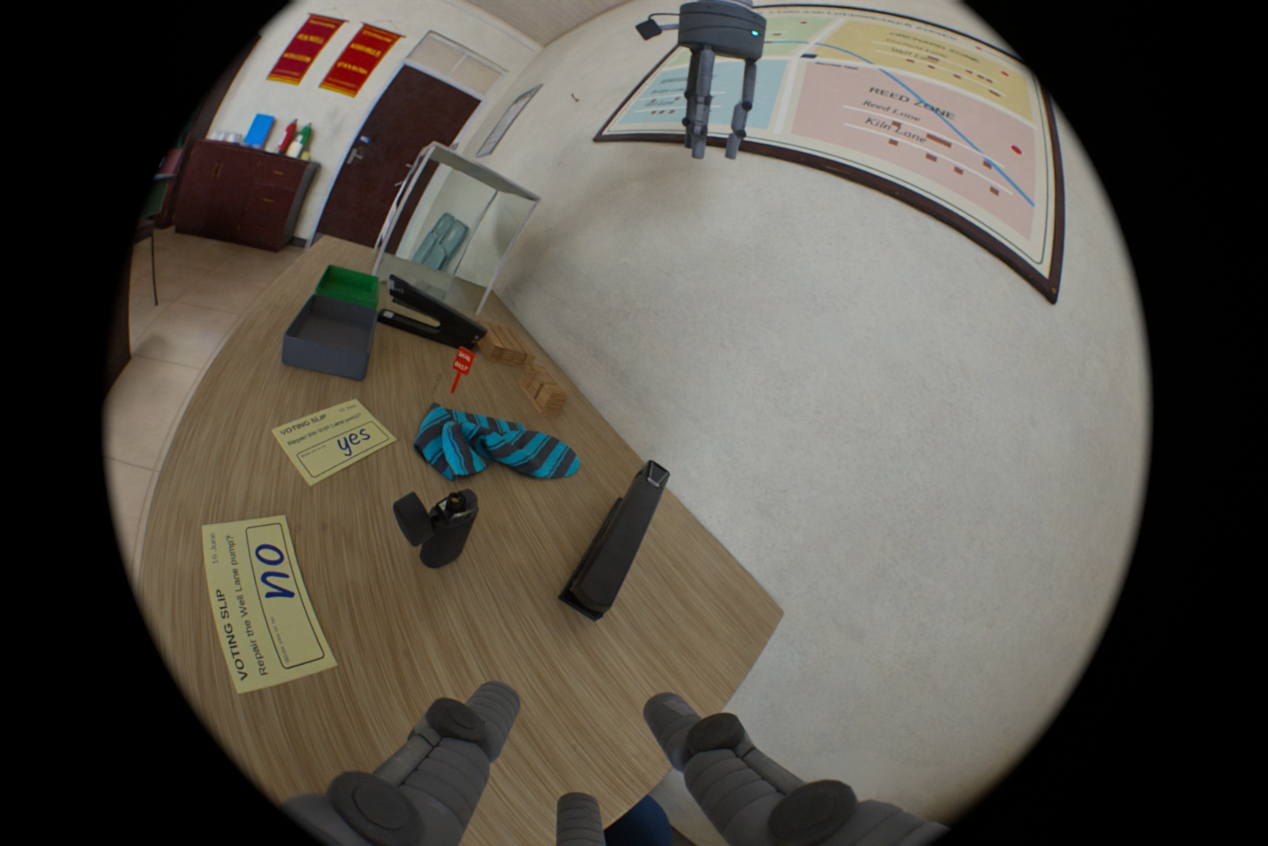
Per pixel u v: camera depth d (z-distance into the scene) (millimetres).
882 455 311
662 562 318
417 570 163
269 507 110
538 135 1074
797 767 251
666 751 54
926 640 215
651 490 304
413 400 300
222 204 671
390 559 156
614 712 148
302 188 1324
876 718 215
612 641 202
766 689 336
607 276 641
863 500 318
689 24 167
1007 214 162
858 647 275
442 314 421
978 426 227
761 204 440
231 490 90
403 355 353
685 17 161
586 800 57
